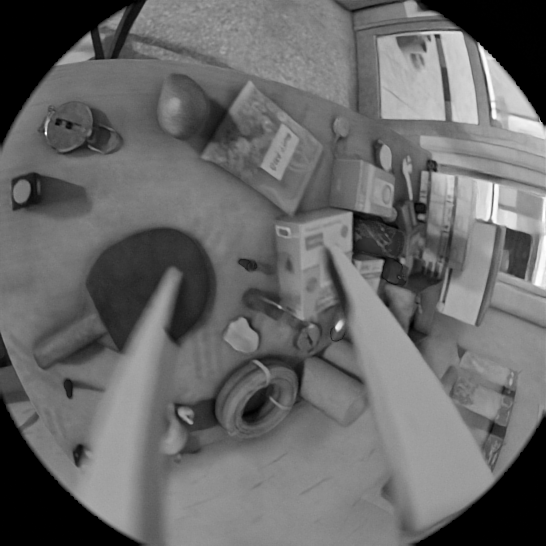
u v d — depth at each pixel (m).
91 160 0.227
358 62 1.475
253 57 1.045
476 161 1.084
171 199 0.305
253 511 0.326
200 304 0.359
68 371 0.256
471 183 0.596
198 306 0.357
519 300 1.003
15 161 0.160
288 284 0.435
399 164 0.619
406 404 0.056
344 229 0.440
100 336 0.269
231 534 0.272
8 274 0.184
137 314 0.299
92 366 0.280
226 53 0.956
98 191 0.244
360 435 0.506
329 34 1.263
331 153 0.454
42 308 0.224
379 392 0.064
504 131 0.895
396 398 0.058
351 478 0.395
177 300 0.101
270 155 0.348
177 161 0.295
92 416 0.286
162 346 0.084
